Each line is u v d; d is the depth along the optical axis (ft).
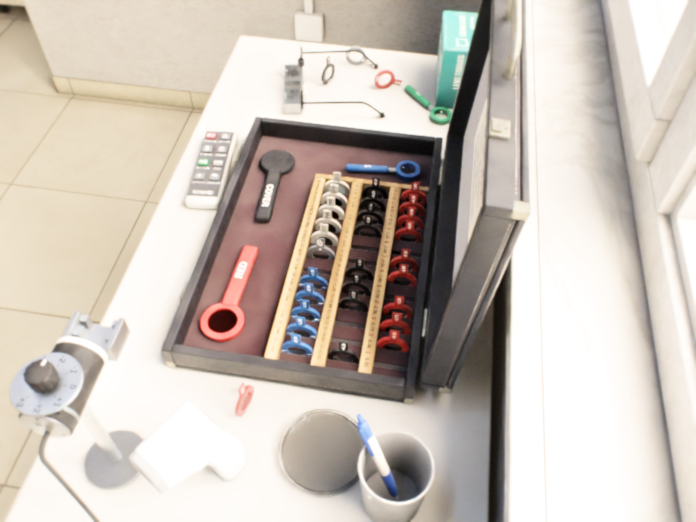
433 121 3.568
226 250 2.935
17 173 6.977
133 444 2.376
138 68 7.415
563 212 2.343
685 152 1.944
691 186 1.963
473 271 1.821
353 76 3.848
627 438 1.801
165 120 7.557
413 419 2.473
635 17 2.508
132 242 6.376
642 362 1.954
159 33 7.004
